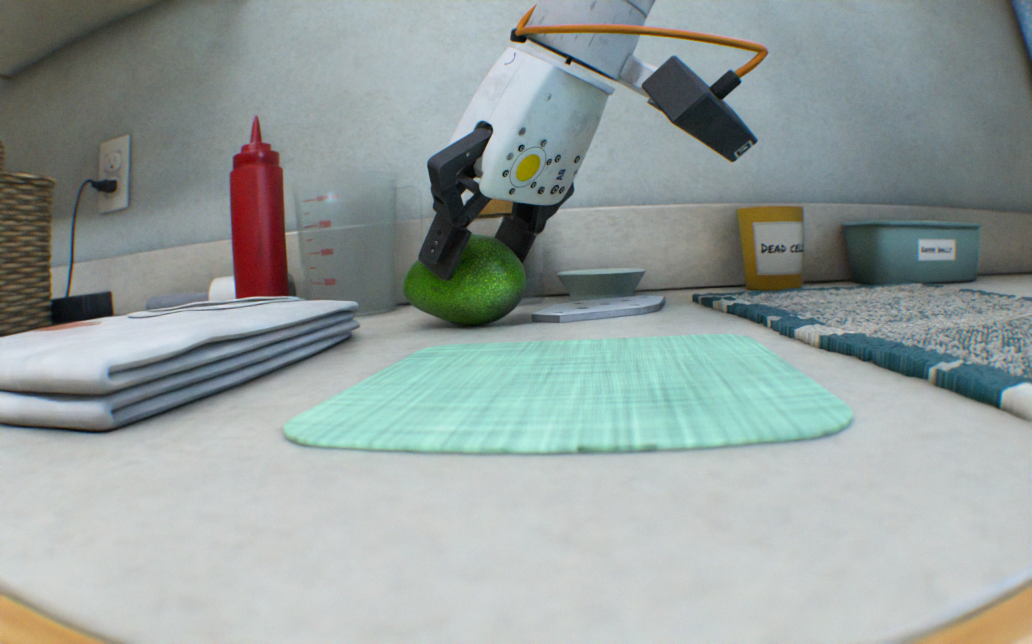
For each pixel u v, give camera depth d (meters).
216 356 0.233
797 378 0.192
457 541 0.103
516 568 0.091
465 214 0.373
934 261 0.524
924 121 0.617
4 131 0.719
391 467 0.145
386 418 0.184
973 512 0.076
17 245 0.452
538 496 0.122
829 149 0.637
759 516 0.099
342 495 0.126
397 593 0.084
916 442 0.117
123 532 0.097
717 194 0.656
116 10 0.648
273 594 0.082
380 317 0.547
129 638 0.062
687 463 0.132
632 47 0.347
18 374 0.163
